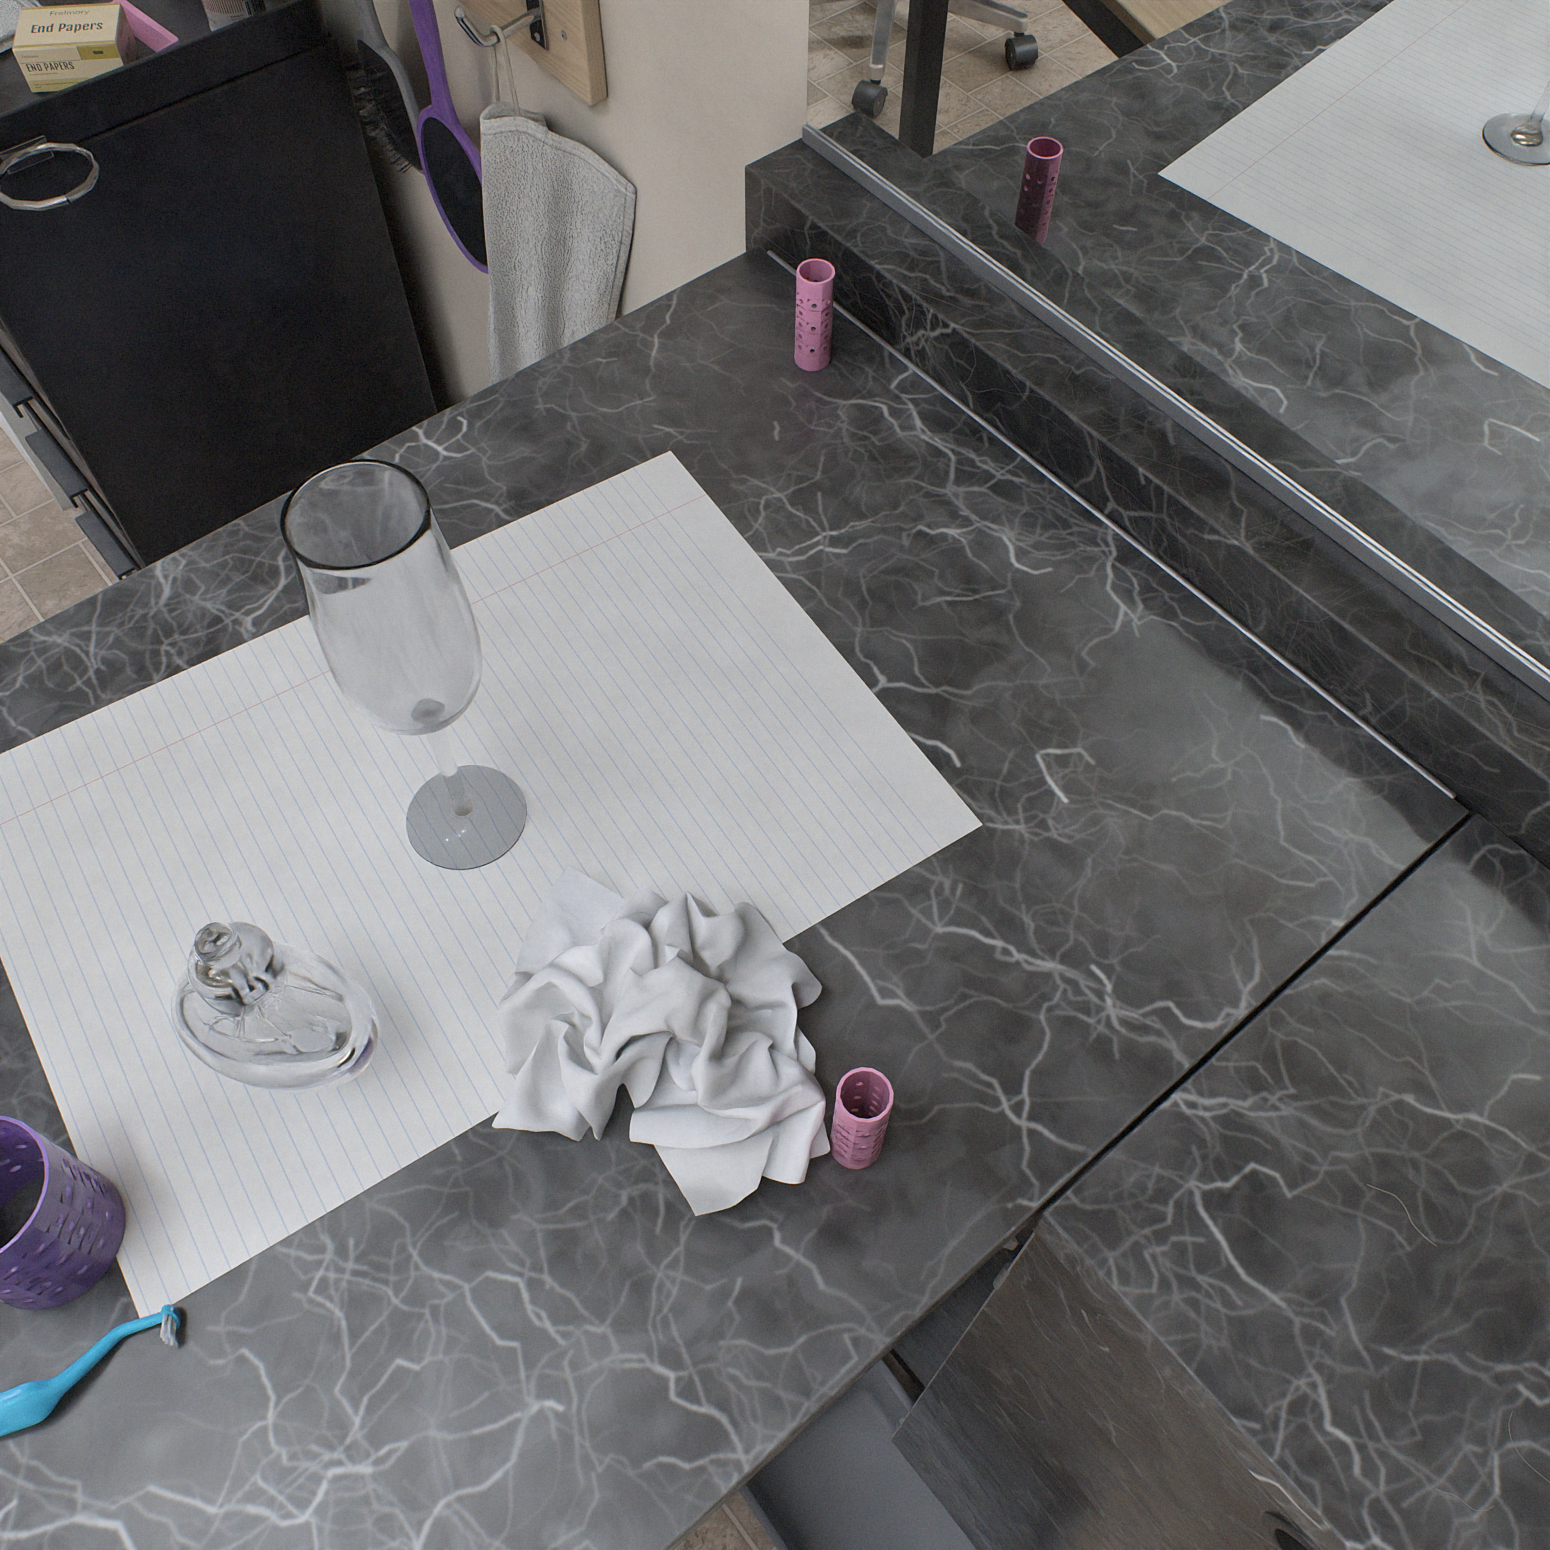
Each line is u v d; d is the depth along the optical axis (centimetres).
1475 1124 59.2
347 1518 50.9
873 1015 61.6
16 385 143.9
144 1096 59.2
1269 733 69.8
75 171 120.1
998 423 80.5
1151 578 75.1
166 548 153.8
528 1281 55.4
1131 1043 61.0
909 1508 134.6
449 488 78.0
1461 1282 55.8
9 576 195.4
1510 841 66.6
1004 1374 79.1
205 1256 55.8
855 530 76.7
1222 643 72.8
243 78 124.3
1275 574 69.5
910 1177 57.8
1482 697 65.5
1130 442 74.1
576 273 118.7
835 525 76.9
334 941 63.2
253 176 131.1
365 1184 57.4
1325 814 67.3
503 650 72.0
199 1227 56.4
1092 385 76.4
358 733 69.2
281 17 122.7
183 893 64.4
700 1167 57.5
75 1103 59.0
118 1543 50.4
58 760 68.2
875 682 71.2
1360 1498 51.6
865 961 62.9
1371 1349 54.4
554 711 70.0
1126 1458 68.7
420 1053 60.4
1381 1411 53.2
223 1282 55.3
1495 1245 56.6
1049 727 69.8
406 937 63.3
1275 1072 60.4
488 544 75.8
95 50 118.0
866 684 71.1
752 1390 53.4
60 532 199.9
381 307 150.9
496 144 107.8
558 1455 52.1
